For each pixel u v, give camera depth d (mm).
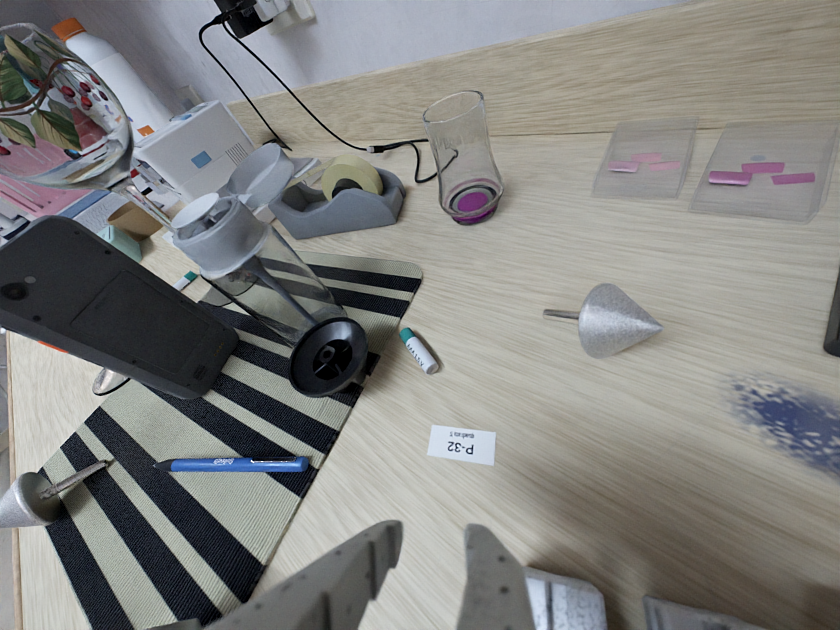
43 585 213
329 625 60
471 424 185
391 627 142
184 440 247
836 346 144
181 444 245
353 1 372
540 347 200
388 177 342
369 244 334
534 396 183
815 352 152
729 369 159
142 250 557
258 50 524
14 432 339
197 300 383
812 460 130
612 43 261
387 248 319
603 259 225
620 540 135
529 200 291
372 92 438
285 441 216
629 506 140
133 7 625
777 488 129
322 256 343
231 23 414
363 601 74
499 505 156
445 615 138
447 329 232
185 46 630
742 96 243
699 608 117
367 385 226
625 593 125
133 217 563
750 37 219
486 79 340
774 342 160
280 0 395
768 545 120
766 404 146
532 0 281
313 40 447
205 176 563
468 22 323
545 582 113
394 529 89
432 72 367
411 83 394
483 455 172
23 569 227
